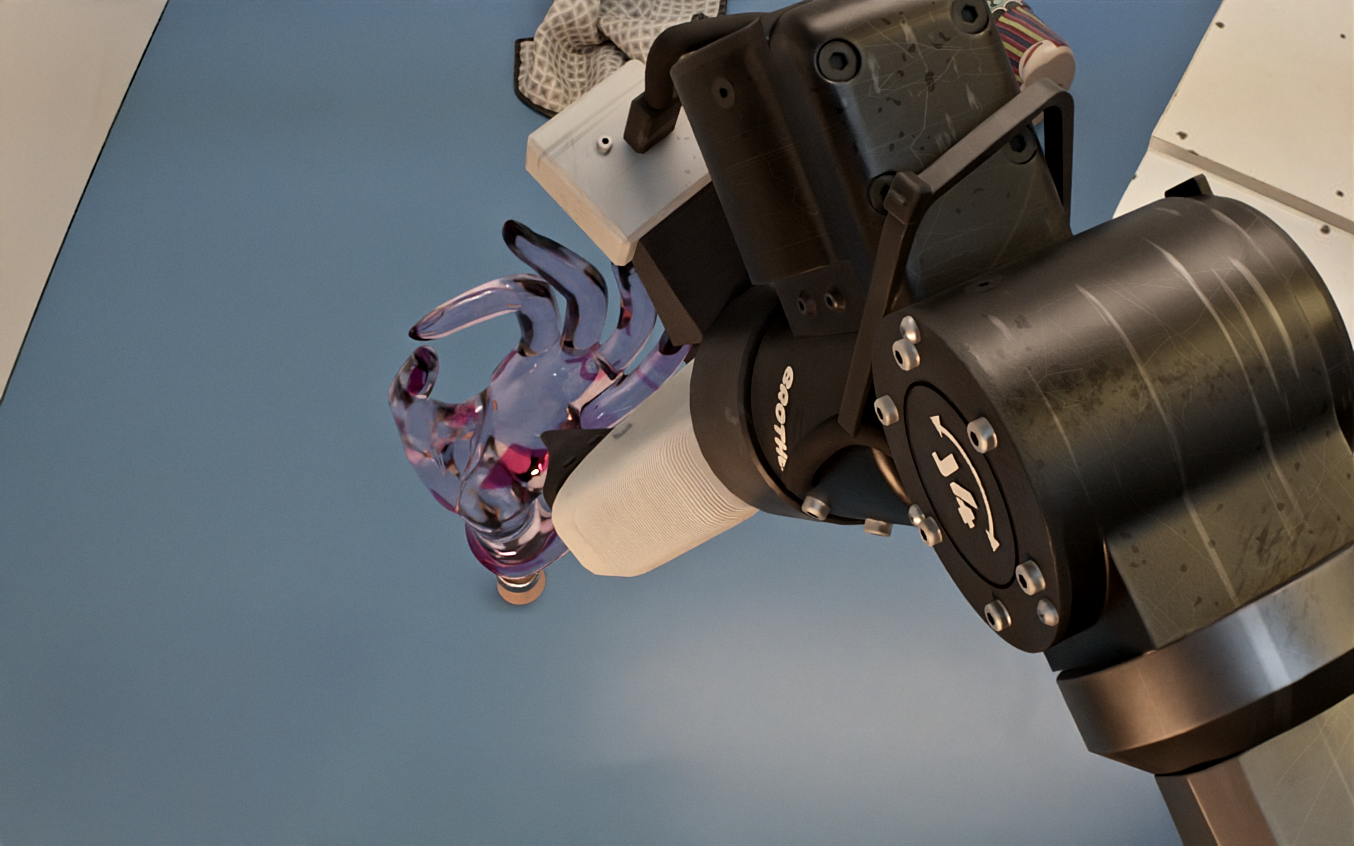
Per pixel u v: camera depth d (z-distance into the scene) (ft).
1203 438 0.594
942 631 2.239
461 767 2.180
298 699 2.259
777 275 0.867
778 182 0.835
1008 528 0.626
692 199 1.060
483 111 2.918
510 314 2.634
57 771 2.215
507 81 2.960
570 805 2.136
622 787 2.145
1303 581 0.573
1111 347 0.597
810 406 0.917
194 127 2.975
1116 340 0.598
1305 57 2.268
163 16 3.190
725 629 2.271
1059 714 2.149
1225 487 0.601
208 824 2.154
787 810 2.106
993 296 0.630
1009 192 0.768
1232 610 0.587
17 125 2.622
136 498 2.486
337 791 2.172
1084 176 2.707
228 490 2.480
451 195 2.802
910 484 0.744
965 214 0.763
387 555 2.388
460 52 3.020
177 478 2.502
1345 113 2.194
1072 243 0.658
